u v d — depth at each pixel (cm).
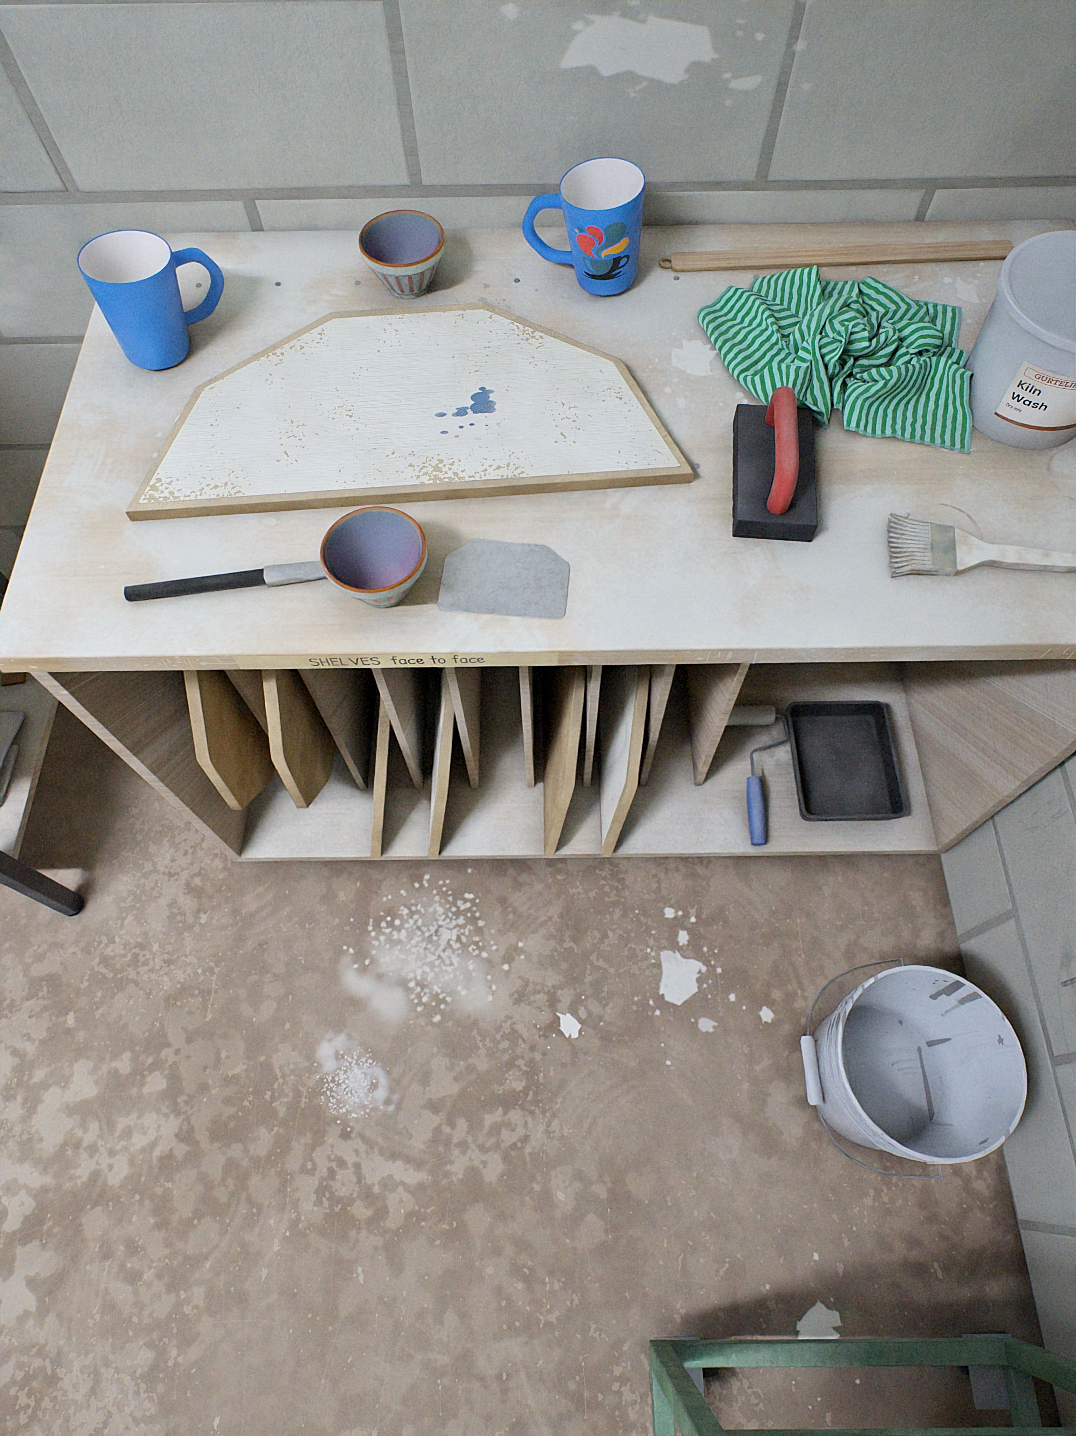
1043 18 88.4
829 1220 127.1
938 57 91.5
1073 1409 113.3
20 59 91.0
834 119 96.9
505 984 142.0
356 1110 134.1
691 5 87.3
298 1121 133.6
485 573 84.8
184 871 150.8
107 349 98.7
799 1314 122.2
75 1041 138.9
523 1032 138.8
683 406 94.0
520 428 90.8
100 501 89.3
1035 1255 121.7
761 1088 134.9
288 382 94.0
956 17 88.3
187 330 97.0
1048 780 117.3
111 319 90.9
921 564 83.3
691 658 82.6
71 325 120.1
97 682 97.9
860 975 142.1
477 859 151.2
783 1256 125.2
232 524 87.8
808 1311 122.3
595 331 99.1
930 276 102.5
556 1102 134.3
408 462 88.9
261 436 90.7
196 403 92.8
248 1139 132.6
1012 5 87.4
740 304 99.1
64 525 88.0
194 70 92.1
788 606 82.9
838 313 93.6
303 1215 128.1
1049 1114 118.2
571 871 150.1
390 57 91.2
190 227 107.6
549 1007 140.4
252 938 145.7
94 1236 127.2
